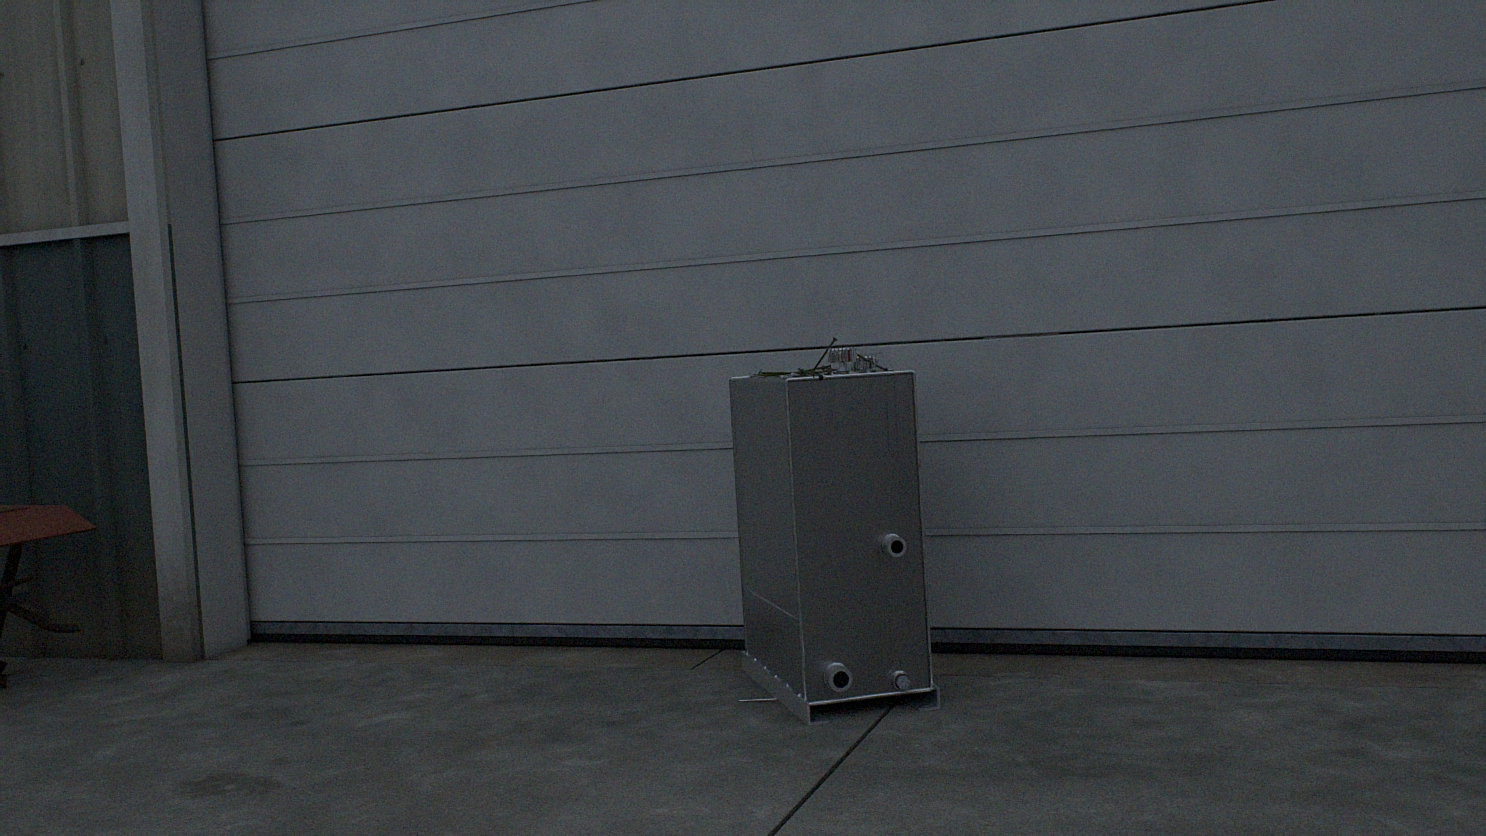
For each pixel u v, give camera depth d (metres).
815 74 2.730
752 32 2.768
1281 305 2.469
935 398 2.687
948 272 2.664
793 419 2.273
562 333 2.949
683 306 2.852
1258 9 2.454
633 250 2.882
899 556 2.295
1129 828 1.720
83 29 3.109
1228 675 2.427
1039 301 2.610
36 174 3.178
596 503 2.945
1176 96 2.508
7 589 3.020
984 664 2.611
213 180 3.205
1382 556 2.439
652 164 2.857
